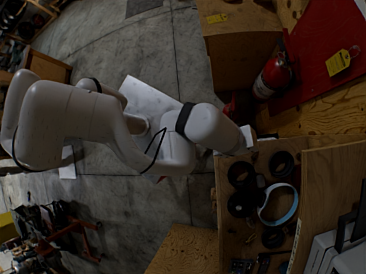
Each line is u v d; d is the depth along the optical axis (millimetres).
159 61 1609
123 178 1713
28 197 2388
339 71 248
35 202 2361
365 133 206
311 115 465
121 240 1751
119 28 1759
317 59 342
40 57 1342
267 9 510
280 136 811
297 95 533
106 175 1774
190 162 278
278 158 521
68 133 187
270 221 522
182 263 936
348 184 167
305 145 493
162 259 963
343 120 290
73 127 183
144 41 1658
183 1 1544
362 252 84
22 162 144
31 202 2432
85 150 1861
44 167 165
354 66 198
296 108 579
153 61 1626
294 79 530
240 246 548
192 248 1130
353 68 204
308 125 496
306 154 192
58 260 1073
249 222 516
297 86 518
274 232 515
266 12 512
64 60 2046
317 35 299
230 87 1328
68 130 183
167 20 1592
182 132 271
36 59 1287
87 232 1913
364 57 158
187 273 832
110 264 1832
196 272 844
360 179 159
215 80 1141
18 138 137
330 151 180
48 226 1357
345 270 80
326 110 367
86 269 2009
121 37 1743
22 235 1626
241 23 543
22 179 2531
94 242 1886
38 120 148
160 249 1084
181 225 1511
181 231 1394
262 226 529
